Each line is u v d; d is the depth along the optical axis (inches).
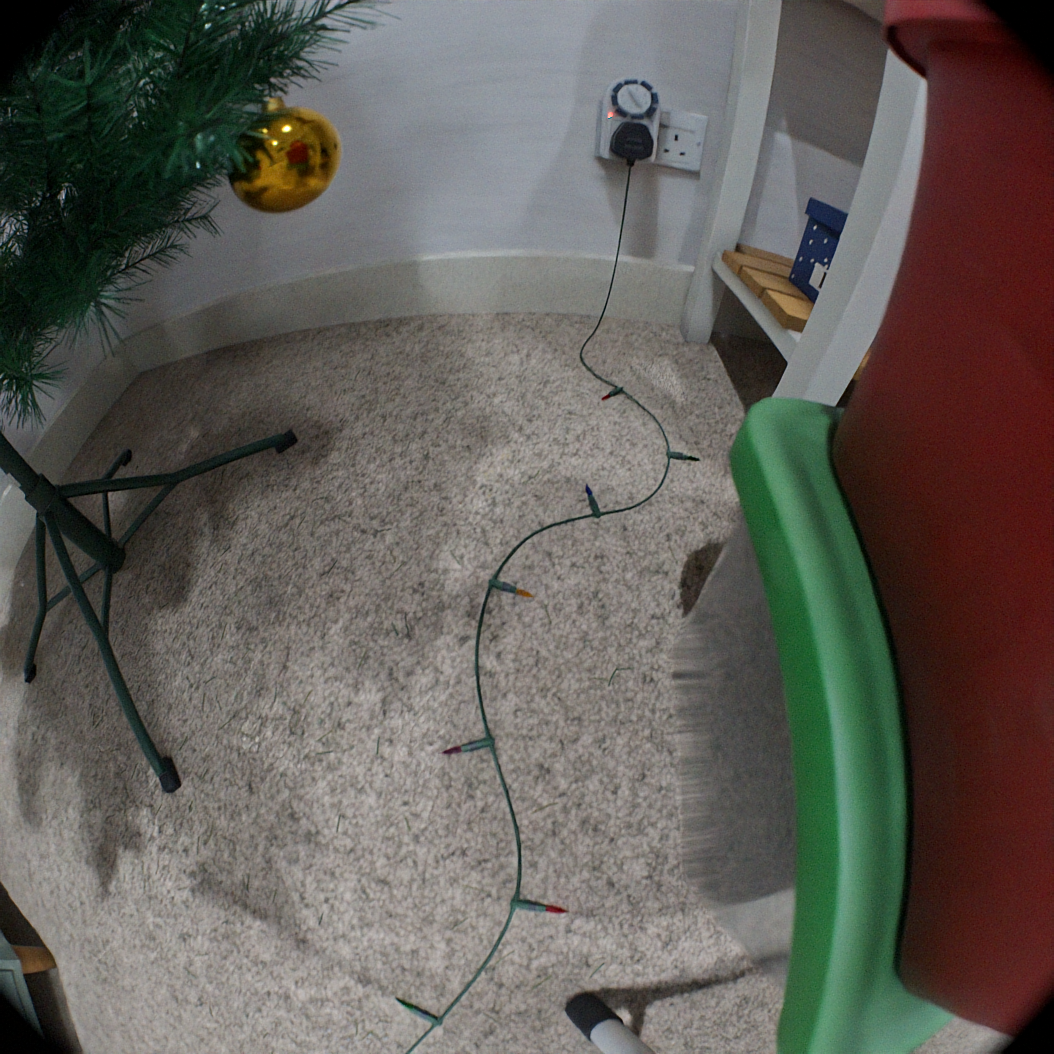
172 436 17.46
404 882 7.54
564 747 9.79
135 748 8.34
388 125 12.51
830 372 9.27
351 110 11.32
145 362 22.90
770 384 19.10
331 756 9.38
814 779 2.95
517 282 20.85
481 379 18.42
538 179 15.73
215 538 13.42
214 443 16.72
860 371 9.30
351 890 7.22
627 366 19.19
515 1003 5.47
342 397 18.03
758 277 12.53
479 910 7.20
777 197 14.14
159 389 21.04
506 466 15.22
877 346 3.46
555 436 16.14
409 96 11.17
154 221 7.45
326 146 4.10
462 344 20.37
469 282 20.89
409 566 12.83
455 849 8.18
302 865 7.43
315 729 9.78
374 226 17.82
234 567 12.69
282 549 13.16
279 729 9.66
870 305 7.07
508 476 14.94
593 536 13.48
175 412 18.87
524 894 7.50
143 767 8.04
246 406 18.29
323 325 22.97
